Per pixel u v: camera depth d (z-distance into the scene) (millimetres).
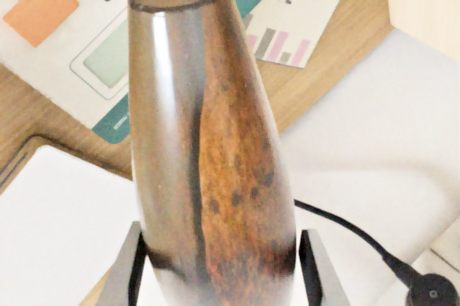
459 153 498
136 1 120
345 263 479
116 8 275
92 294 491
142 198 146
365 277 468
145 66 123
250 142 134
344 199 510
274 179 145
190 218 139
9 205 347
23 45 254
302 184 531
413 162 507
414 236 473
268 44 417
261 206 143
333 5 441
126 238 169
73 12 261
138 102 130
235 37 124
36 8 242
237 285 153
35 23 246
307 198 522
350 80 575
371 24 524
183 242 144
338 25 490
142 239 170
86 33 272
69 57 274
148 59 122
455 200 477
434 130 517
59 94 283
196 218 139
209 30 119
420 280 391
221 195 136
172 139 129
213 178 133
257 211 143
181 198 137
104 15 273
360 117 548
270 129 141
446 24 472
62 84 281
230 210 138
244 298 157
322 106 569
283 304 172
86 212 398
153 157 134
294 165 544
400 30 587
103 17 273
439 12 468
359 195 507
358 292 463
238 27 126
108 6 271
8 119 329
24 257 384
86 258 429
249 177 137
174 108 125
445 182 488
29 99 330
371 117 545
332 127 553
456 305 379
